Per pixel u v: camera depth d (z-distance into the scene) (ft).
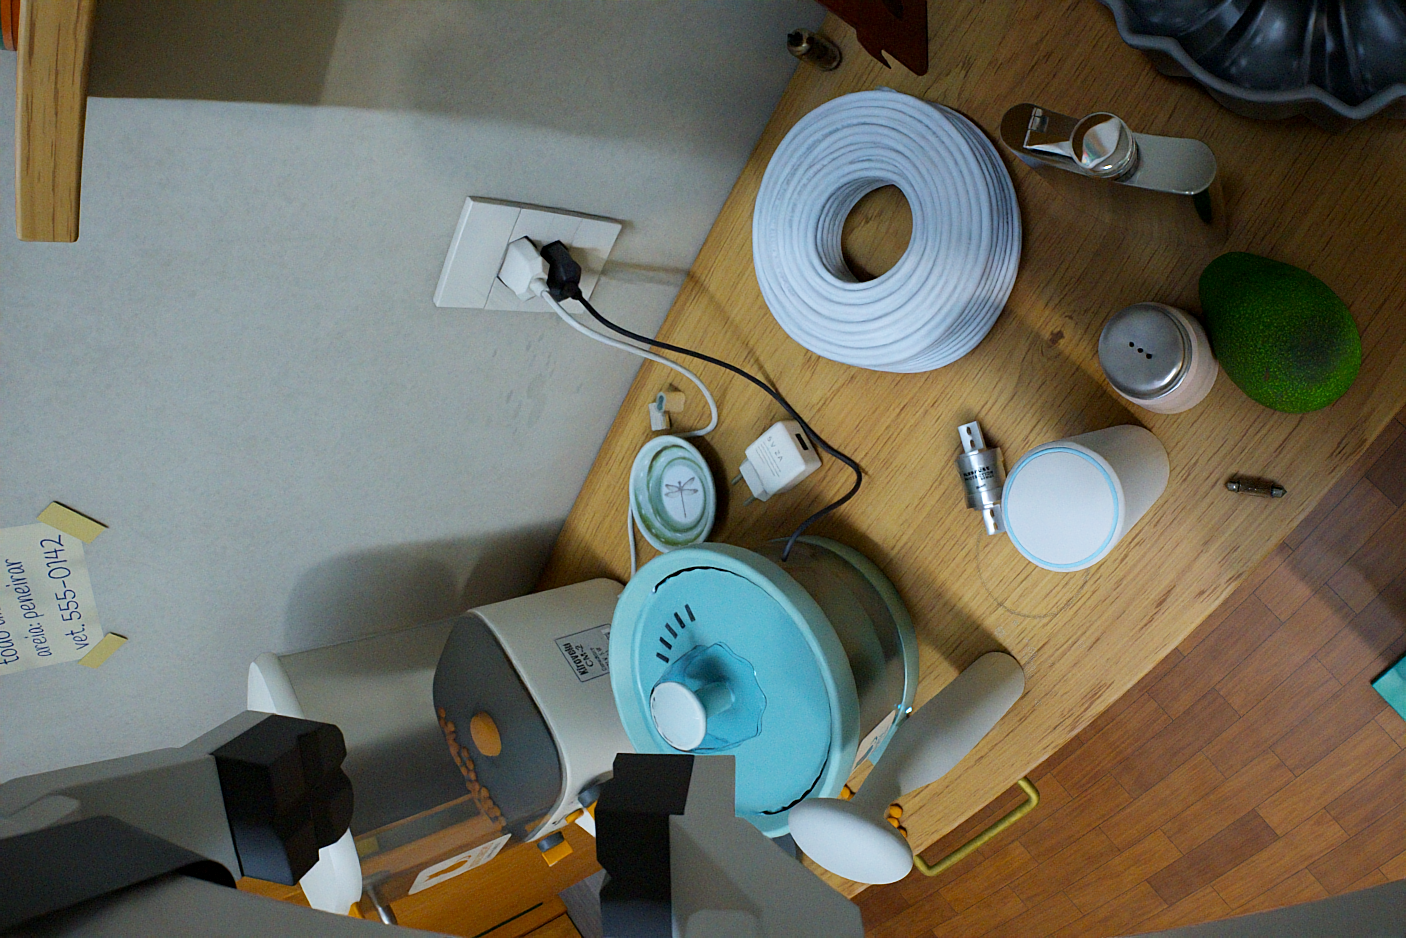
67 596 1.253
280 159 1.021
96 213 0.870
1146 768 3.367
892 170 1.261
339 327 1.330
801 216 1.397
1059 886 3.727
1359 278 0.855
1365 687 2.568
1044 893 3.795
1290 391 0.795
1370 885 2.494
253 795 0.239
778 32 1.459
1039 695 1.314
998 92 1.241
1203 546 1.080
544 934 7.360
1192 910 3.151
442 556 2.065
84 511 1.173
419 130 1.150
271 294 1.179
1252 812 2.949
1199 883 3.132
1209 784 3.117
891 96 1.210
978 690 1.203
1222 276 0.912
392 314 1.394
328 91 0.995
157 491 1.271
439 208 1.293
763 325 1.710
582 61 1.246
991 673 1.268
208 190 0.973
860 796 0.966
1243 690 2.999
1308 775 2.753
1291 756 2.818
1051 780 3.767
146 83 0.801
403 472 1.729
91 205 0.857
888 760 1.022
